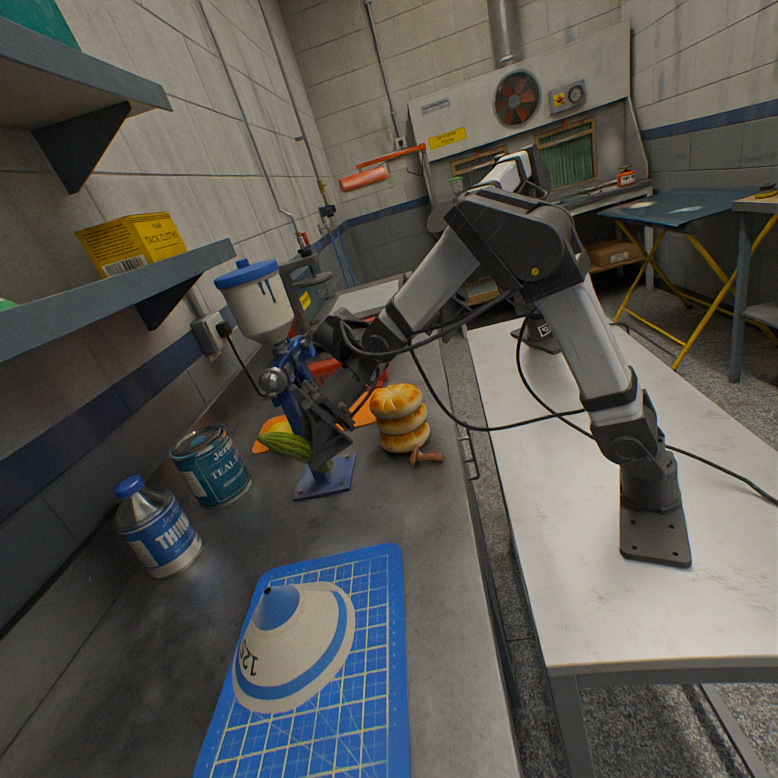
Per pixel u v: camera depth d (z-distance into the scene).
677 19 2.606
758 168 2.246
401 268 3.981
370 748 0.397
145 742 0.467
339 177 3.657
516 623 1.363
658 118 2.951
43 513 0.620
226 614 0.583
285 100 2.647
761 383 2.071
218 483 0.797
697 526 0.514
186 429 0.948
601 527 0.548
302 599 0.494
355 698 0.438
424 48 3.258
